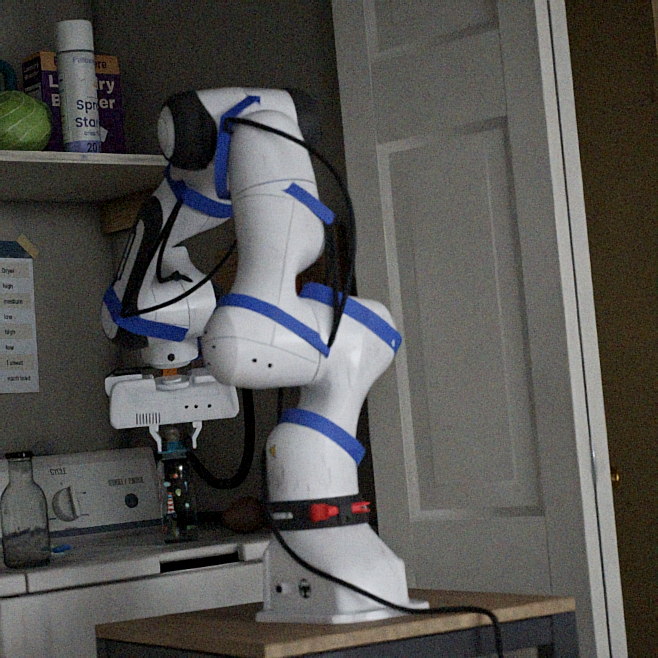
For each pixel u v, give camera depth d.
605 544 2.449
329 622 2.124
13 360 3.384
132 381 2.824
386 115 2.650
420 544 2.623
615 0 2.729
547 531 2.466
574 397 2.435
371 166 2.672
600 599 2.431
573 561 2.438
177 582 2.635
